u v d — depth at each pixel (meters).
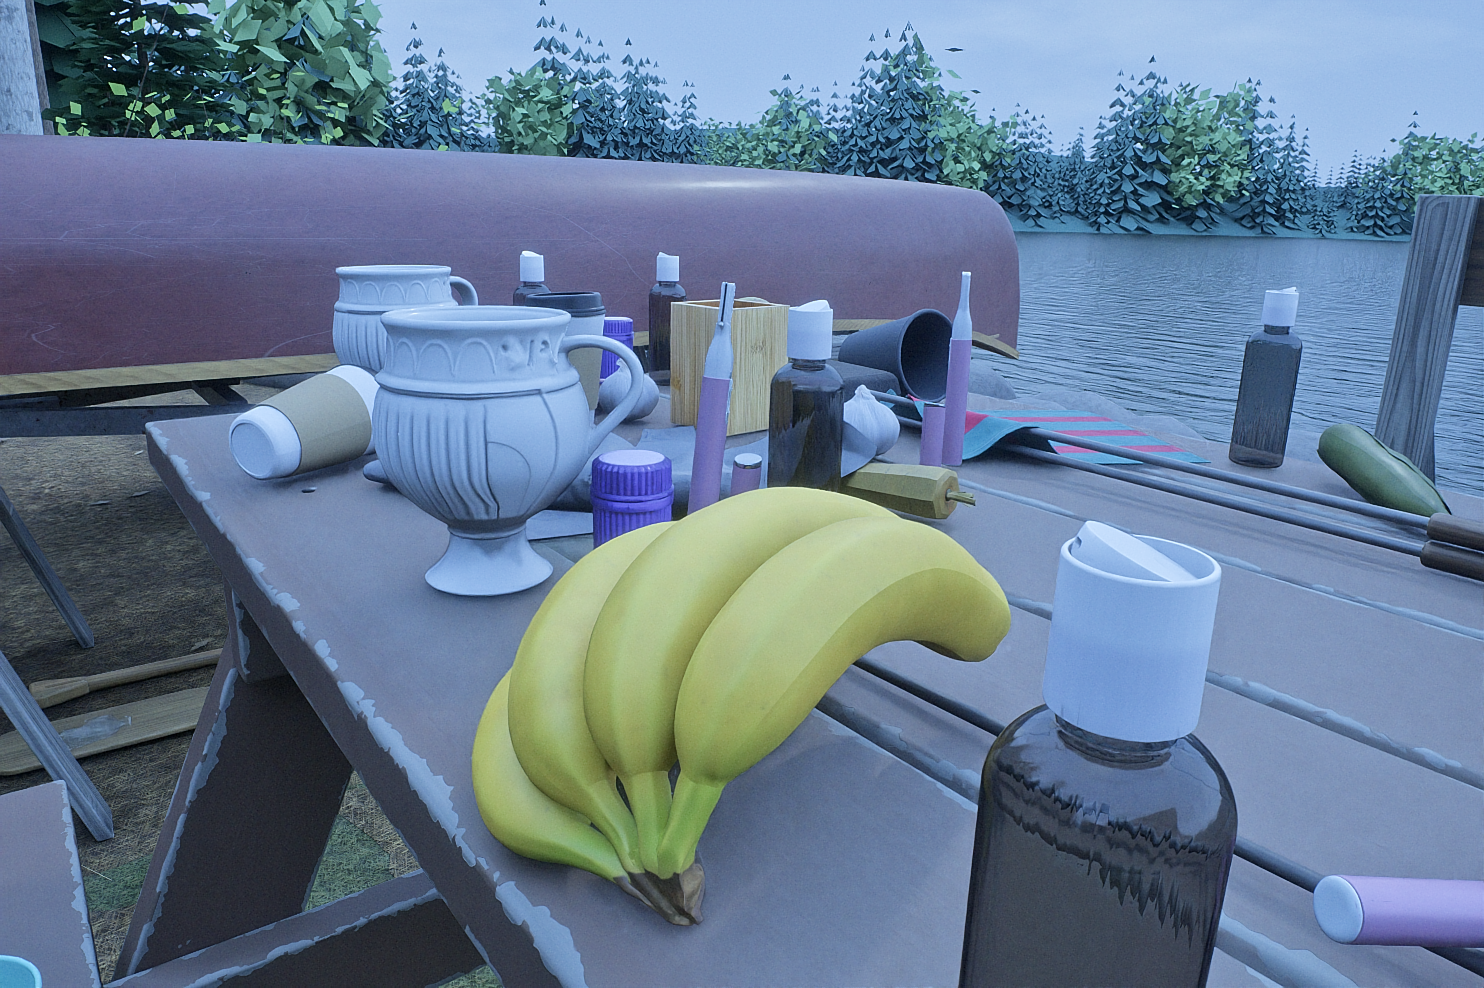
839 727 0.354
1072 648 0.140
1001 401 0.976
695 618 0.256
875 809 0.305
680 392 0.813
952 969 0.240
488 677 0.385
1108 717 0.137
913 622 0.285
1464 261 1.690
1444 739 0.349
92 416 2.610
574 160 1.890
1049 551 0.541
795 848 0.285
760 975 0.237
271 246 1.426
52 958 0.630
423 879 0.776
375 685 0.376
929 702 0.365
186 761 0.690
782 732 0.238
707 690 0.232
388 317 0.422
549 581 0.485
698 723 0.231
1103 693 0.137
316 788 0.722
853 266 2.271
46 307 1.289
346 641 0.413
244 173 1.447
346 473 0.668
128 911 1.290
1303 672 0.401
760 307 0.779
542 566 0.479
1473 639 0.436
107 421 2.621
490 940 0.277
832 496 0.329
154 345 1.361
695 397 0.801
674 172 1.976
